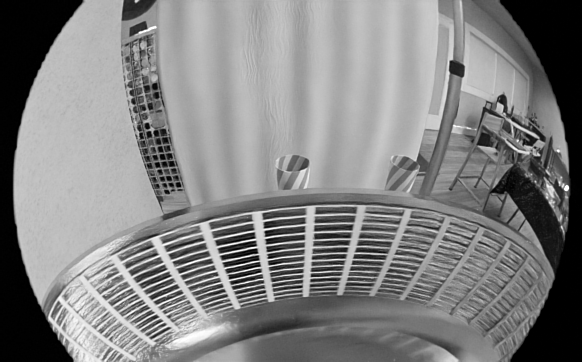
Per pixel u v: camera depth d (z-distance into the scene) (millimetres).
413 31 316
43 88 82
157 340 166
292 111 424
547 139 2306
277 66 369
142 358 145
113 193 288
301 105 411
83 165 208
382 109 418
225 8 286
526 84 2409
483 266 149
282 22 318
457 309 175
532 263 96
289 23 323
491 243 139
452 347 166
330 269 211
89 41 150
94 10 114
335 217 179
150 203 419
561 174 1681
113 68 244
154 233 140
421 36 318
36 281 64
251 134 443
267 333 222
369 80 389
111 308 120
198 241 161
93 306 105
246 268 192
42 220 112
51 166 136
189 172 489
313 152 476
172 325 174
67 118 159
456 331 174
